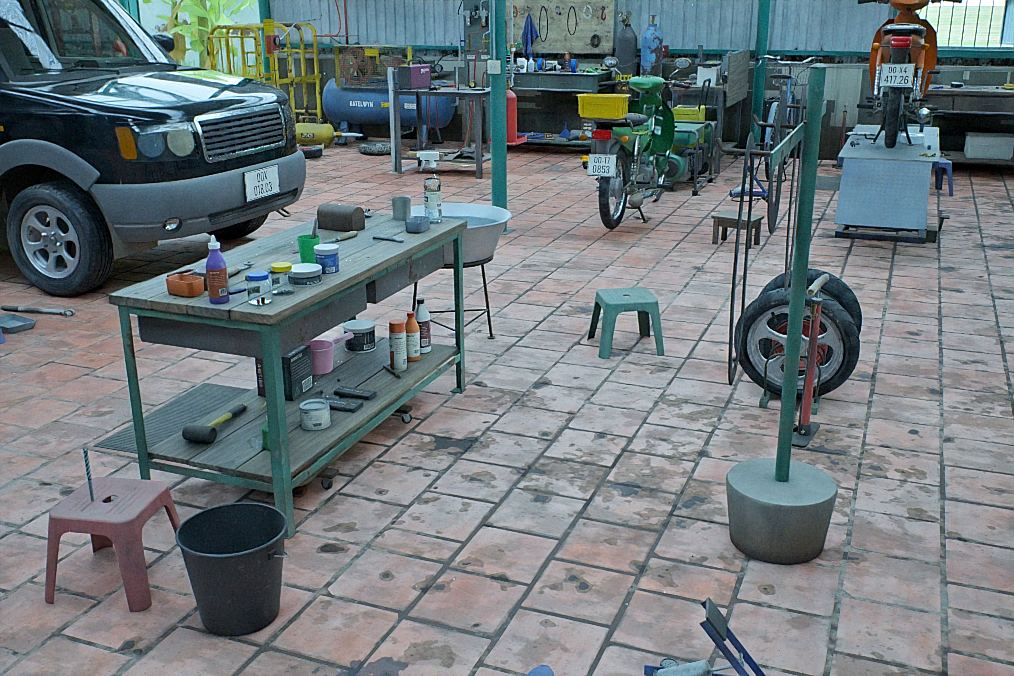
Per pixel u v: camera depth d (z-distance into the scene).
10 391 4.390
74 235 5.588
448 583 2.938
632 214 7.881
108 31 13.307
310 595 2.882
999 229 7.307
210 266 2.993
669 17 10.632
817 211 7.951
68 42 13.504
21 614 2.800
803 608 2.810
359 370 4.040
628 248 6.821
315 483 3.547
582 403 4.229
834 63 10.172
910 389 4.361
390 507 3.378
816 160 2.763
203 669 2.568
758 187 8.946
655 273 6.200
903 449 3.792
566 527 3.243
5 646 2.663
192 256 6.663
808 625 2.734
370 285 3.639
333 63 12.148
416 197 8.580
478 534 3.205
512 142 7.219
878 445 3.827
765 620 2.756
